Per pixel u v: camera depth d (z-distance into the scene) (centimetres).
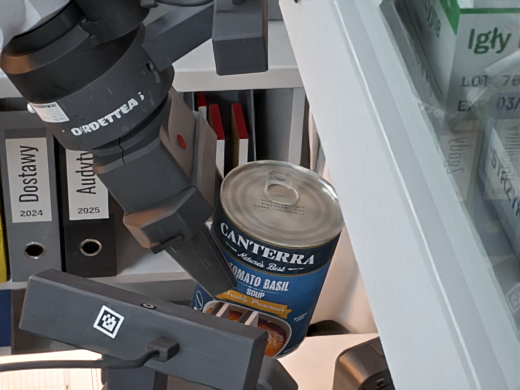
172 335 64.4
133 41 78.9
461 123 57.2
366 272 50.5
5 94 174.6
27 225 195.0
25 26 75.8
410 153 45.4
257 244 85.0
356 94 50.8
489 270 40.4
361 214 50.9
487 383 36.4
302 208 88.2
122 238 211.1
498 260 50.3
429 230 41.9
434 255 40.9
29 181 190.1
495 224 52.1
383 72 49.7
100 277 203.6
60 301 65.9
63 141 81.5
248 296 87.8
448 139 56.9
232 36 73.4
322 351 135.9
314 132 166.3
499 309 39.0
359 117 50.5
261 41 73.5
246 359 63.5
